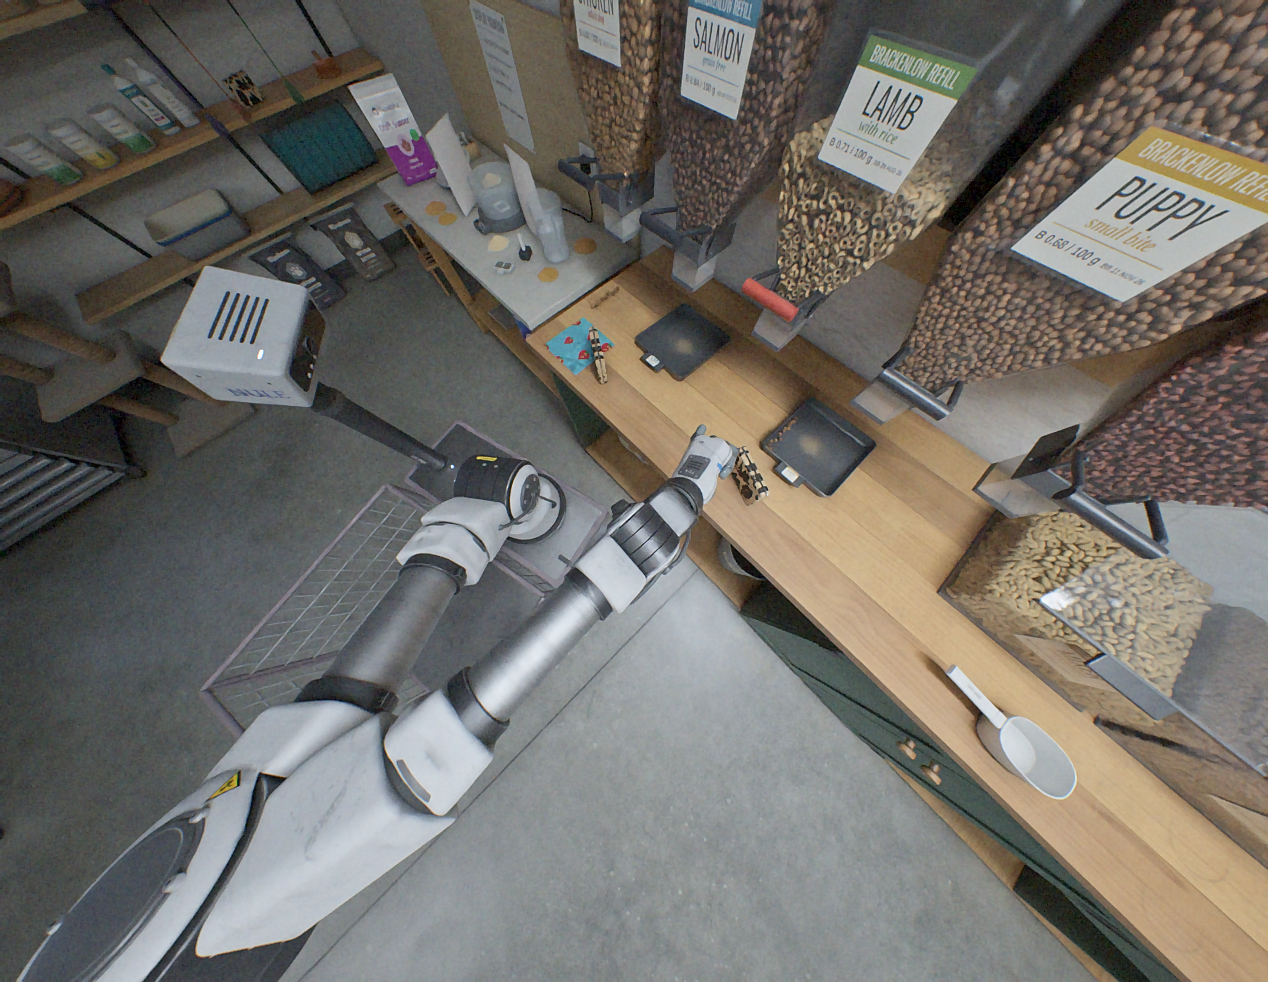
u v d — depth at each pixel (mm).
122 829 1196
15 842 1194
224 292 323
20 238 1356
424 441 1736
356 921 1085
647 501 336
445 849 1143
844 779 1169
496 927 1068
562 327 864
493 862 1126
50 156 1187
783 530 650
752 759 1200
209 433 1776
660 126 502
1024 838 576
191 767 1257
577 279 1011
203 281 318
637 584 277
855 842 1108
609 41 412
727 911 1061
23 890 1144
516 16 795
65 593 1521
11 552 1606
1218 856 461
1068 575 511
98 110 1197
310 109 1636
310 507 1626
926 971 997
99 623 1465
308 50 1514
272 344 325
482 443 745
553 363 822
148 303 1714
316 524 1593
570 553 648
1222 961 426
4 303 1104
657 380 791
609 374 803
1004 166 391
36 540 1623
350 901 1104
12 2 985
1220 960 426
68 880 1150
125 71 1268
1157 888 452
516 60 890
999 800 508
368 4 1287
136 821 1203
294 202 1729
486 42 926
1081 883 482
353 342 2011
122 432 1839
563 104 872
